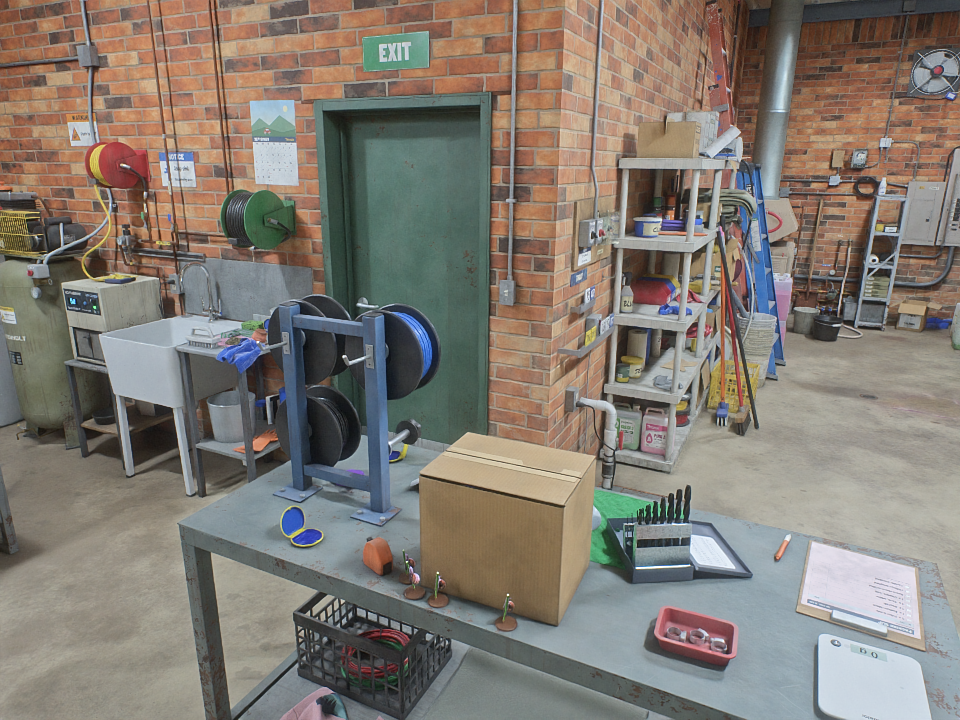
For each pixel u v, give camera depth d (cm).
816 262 815.9
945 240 744.8
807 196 802.0
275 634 254.4
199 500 355.0
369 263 353.3
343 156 339.2
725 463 404.4
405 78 299.4
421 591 142.6
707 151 411.6
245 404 323.9
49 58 402.9
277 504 179.6
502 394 319.0
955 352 653.1
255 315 377.2
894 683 116.5
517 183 288.1
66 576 289.0
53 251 385.0
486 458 143.8
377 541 149.5
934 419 478.1
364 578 147.8
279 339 181.9
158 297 396.5
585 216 315.0
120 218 411.1
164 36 357.2
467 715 193.4
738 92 789.4
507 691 202.4
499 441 152.7
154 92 371.0
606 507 178.9
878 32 730.5
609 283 377.1
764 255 586.3
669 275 441.8
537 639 129.2
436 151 318.6
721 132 539.4
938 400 517.4
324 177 332.0
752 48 788.4
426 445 367.3
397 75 300.8
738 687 117.7
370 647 189.8
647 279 434.2
